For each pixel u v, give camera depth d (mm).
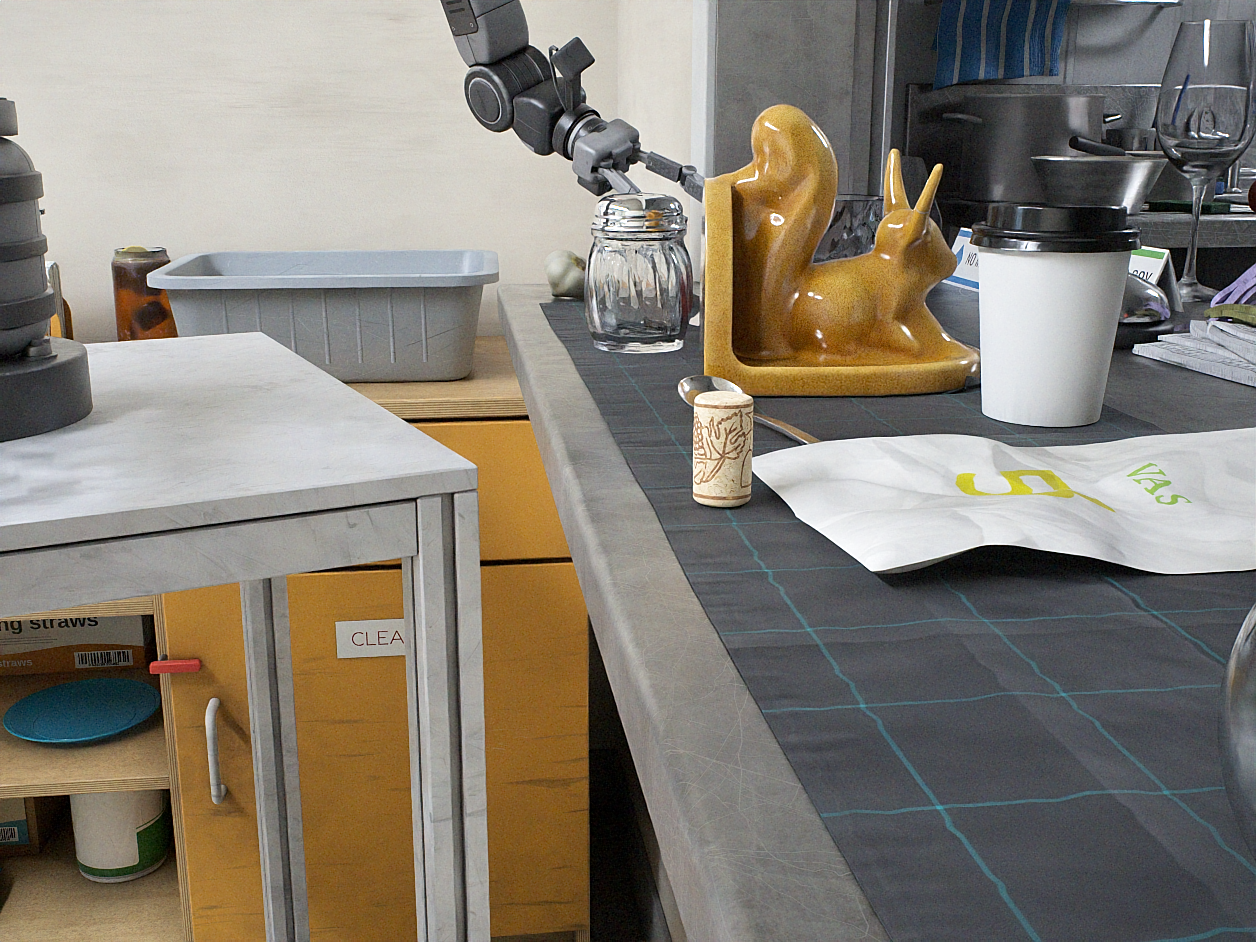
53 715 1766
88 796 1758
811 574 477
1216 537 507
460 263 1813
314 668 1580
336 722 1601
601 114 1899
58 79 1796
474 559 863
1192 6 2676
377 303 1563
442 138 1879
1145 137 2670
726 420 541
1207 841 303
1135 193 2131
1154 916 275
